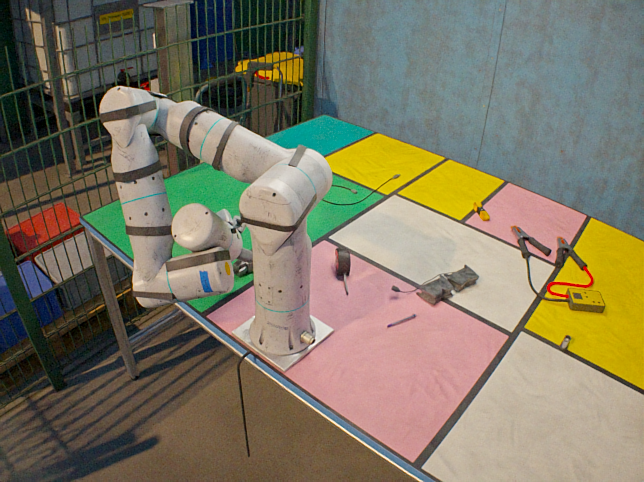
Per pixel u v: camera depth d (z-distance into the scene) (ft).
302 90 8.380
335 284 4.437
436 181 6.138
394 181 6.078
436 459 3.019
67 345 7.074
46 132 14.066
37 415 6.037
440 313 4.172
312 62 8.090
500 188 6.090
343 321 4.057
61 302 7.203
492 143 6.821
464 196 5.862
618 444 3.036
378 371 3.633
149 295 3.365
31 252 5.482
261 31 20.372
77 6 10.023
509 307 4.256
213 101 15.606
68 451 5.654
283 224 2.994
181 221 3.361
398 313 4.158
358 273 4.577
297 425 6.319
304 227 3.168
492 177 6.330
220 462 5.789
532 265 4.781
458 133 7.104
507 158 6.771
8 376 6.433
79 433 5.906
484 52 6.265
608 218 6.124
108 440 5.880
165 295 3.356
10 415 5.960
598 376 3.581
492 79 6.367
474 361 3.730
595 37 5.194
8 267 5.138
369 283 4.466
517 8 5.671
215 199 5.558
